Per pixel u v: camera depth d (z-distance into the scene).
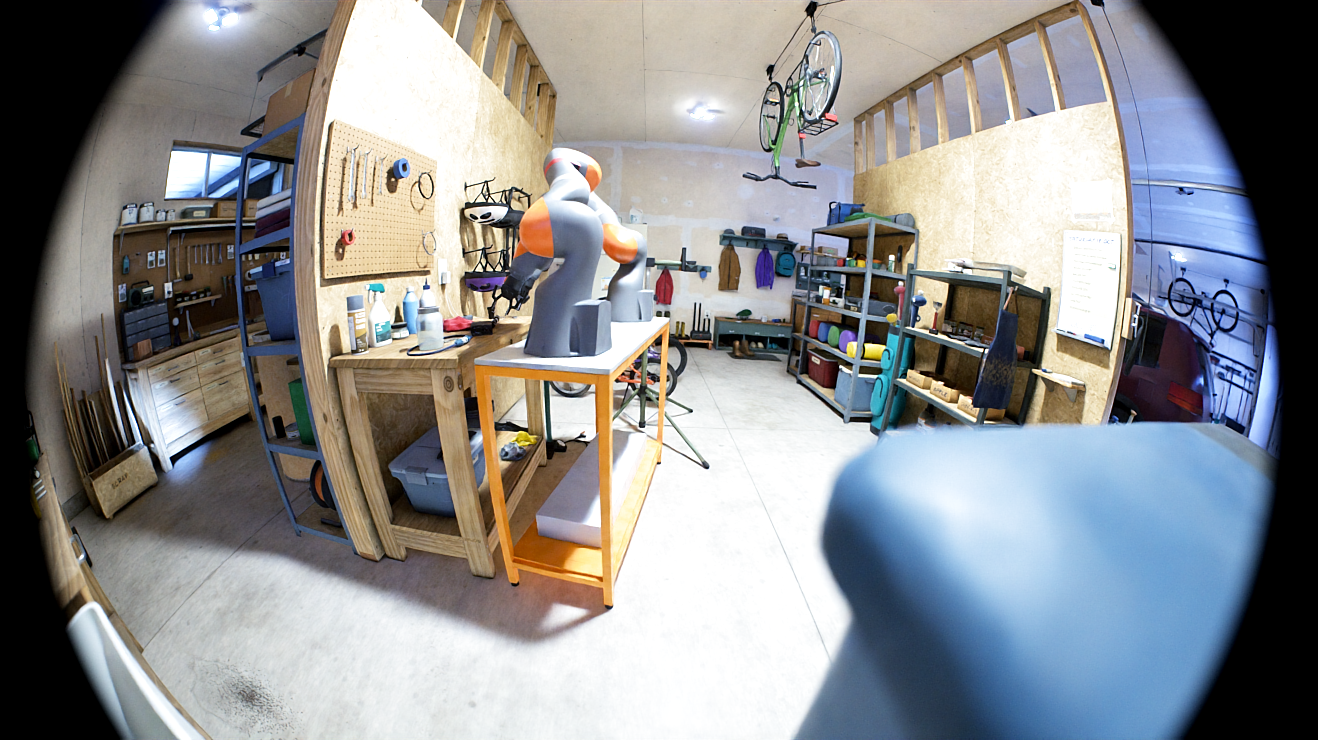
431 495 1.273
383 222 1.168
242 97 1.268
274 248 1.036
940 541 0.089
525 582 1.305
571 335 1.051
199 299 1.719
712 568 1.444
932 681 0.065
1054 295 1.263
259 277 0.900
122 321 0.830
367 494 1.178
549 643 1.051
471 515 1.196
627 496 1.670
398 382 1.040
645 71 2.817
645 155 5.096
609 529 1.100
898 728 0.092
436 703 0.754
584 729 0.772
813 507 1.858
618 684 0.928
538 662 0.974
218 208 1.644
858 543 0.118
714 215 5.413
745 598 1.283
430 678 0.830
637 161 5.127
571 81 2.989
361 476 1.153
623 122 4.211
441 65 1.223
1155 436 0.097
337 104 0.727
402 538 1.242
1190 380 0.799
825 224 5.423
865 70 2.154
